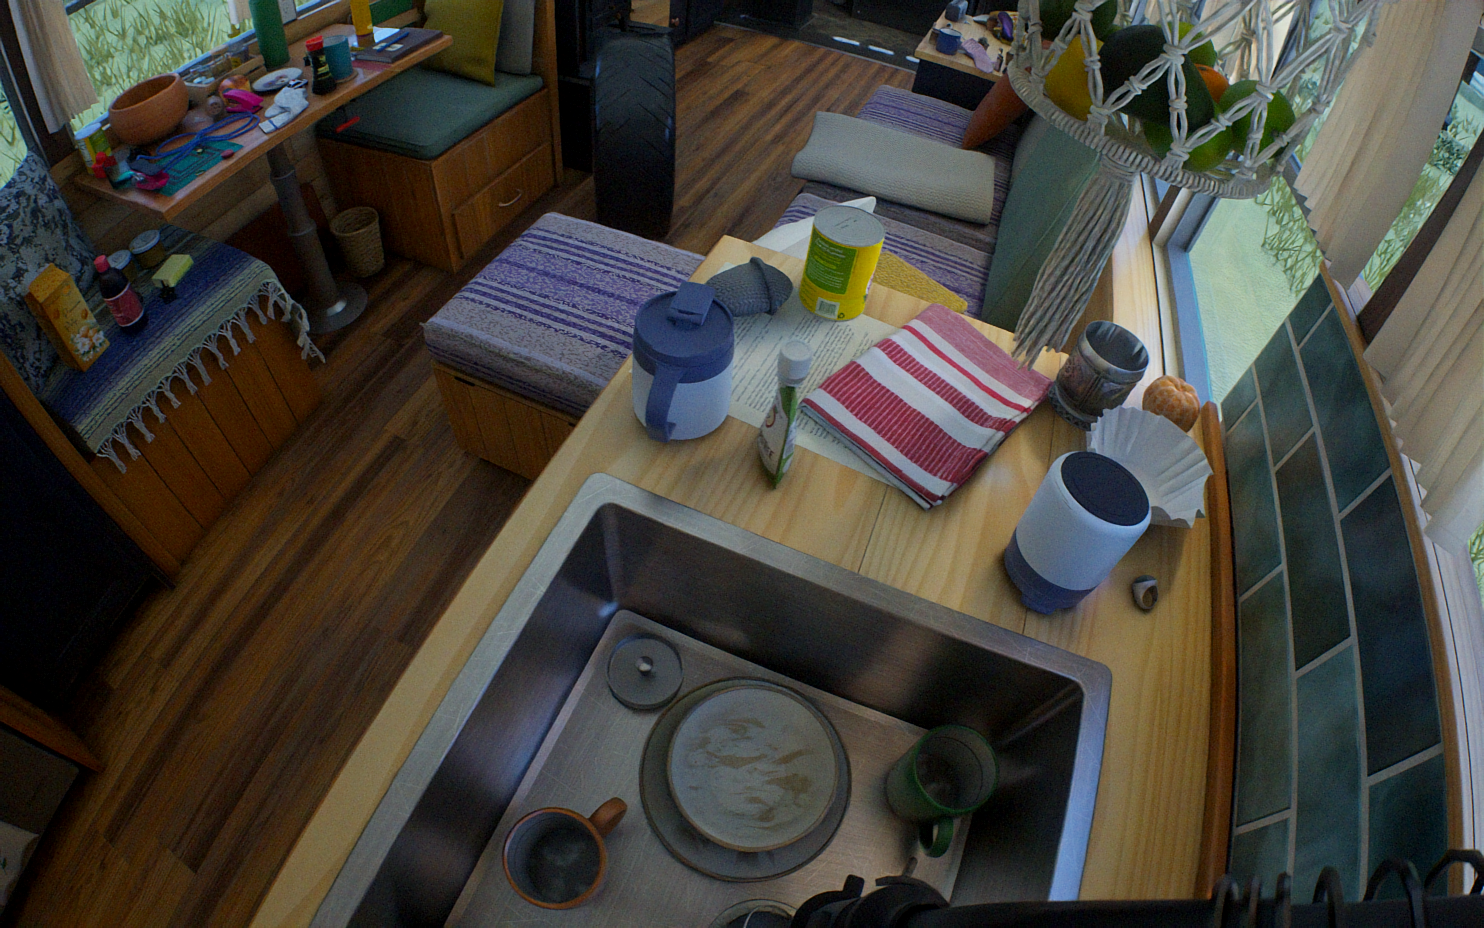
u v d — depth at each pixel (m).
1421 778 0.266
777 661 0.683
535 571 0.526
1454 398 0.324
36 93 0.919
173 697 1.168
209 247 1.341
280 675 1.256
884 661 0.602
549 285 1.397
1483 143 0.334
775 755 0.625
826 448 0.639
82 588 1.034
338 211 2.082
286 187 1.578
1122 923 0.110
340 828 0.383
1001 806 0.569
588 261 1.460
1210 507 0.643
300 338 1.454
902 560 0.574
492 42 1.907
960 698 0.605
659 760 0.615
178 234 1.365
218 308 1.248
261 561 1.409
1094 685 0.514
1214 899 0.097
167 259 1.298
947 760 0.647
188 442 1.300
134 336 1.139
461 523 1.555
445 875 0.483
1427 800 0.254
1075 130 0.407
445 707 0.448
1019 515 0.617
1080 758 0.475
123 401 1.071
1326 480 0.478
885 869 0.586
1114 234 0.529
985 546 0.591
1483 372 0.288
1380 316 0.460
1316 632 0.425
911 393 0.683
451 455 1.670
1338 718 0.364
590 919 0.530
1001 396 0.697
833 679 0.668
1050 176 1.344
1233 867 0.398
